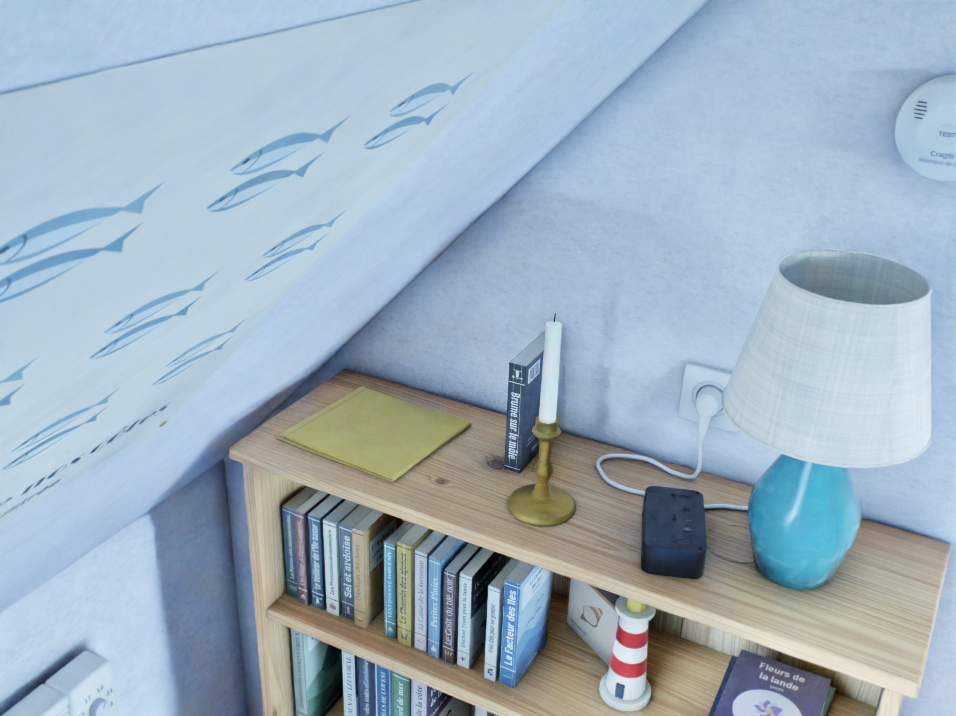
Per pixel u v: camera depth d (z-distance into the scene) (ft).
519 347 4.950
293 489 5.127
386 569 4.838
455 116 2.543
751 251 4.230
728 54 3.970
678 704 4.684
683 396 4.599
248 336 3.179
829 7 3.741
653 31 3.595
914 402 3.475
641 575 4.024
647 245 4.435
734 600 3.909
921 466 4.247
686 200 4.276
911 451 3.520
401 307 5.190
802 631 3.769
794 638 3.735
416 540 4.730
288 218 2.233
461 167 3.242
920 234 3.897
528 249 4.717
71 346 1.917
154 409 3.103
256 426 5.947
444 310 5.073
